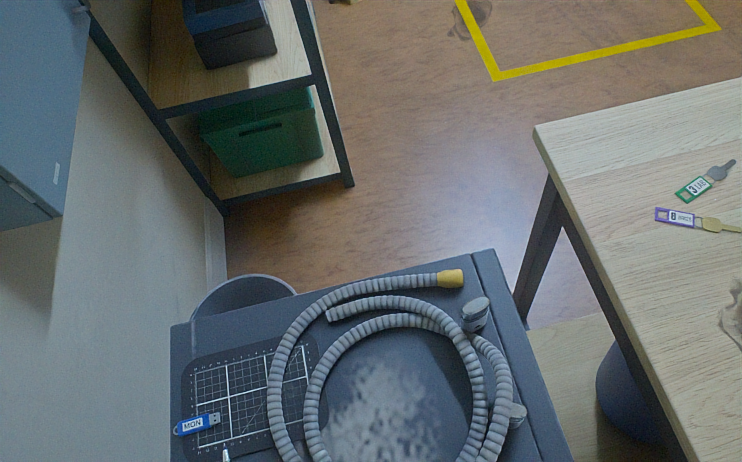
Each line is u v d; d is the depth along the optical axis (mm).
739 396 590
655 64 2073
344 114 2081
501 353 588
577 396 1271
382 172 1915
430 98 2085
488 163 1893
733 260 675
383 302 670
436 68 2170
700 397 593
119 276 1059
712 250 685
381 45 2274
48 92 771
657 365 616
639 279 674
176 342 686
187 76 1457
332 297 680
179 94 1422
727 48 2083
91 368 888
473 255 714
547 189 917
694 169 753
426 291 692
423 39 2270
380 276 710
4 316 718
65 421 790
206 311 1313
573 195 749
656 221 715
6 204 687
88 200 1010
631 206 731
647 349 627
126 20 1430
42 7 811
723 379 601
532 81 2083
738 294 651
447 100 2071
